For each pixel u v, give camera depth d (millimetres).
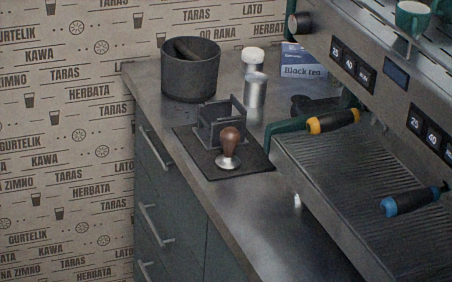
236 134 1733
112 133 2294
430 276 1307
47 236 2395
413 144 1226
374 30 1319
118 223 2472
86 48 2124
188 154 1822
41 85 2130
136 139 2308
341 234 1440
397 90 1246
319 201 1503
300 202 1690
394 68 1241
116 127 2289
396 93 1250
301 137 1663
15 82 2095
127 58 2187
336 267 1516
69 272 2500
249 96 2007
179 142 1862
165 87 2034
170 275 2190
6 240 2346
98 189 2377
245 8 2245
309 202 1543
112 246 2510
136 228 2465
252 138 1888
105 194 2396
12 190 2264
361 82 1340
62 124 2216
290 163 1597
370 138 1677
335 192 1501
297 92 2107
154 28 2171
